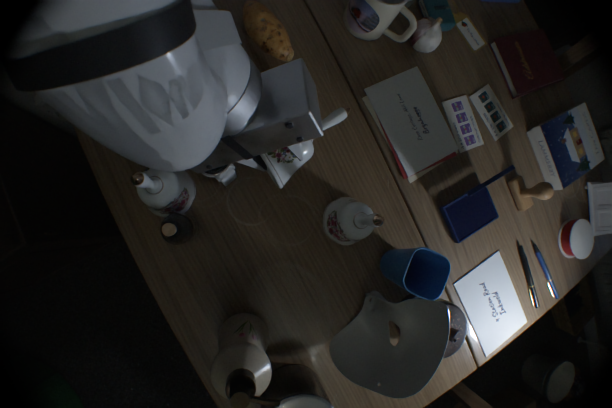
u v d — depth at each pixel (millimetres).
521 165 540
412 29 429
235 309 439
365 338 452
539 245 543
